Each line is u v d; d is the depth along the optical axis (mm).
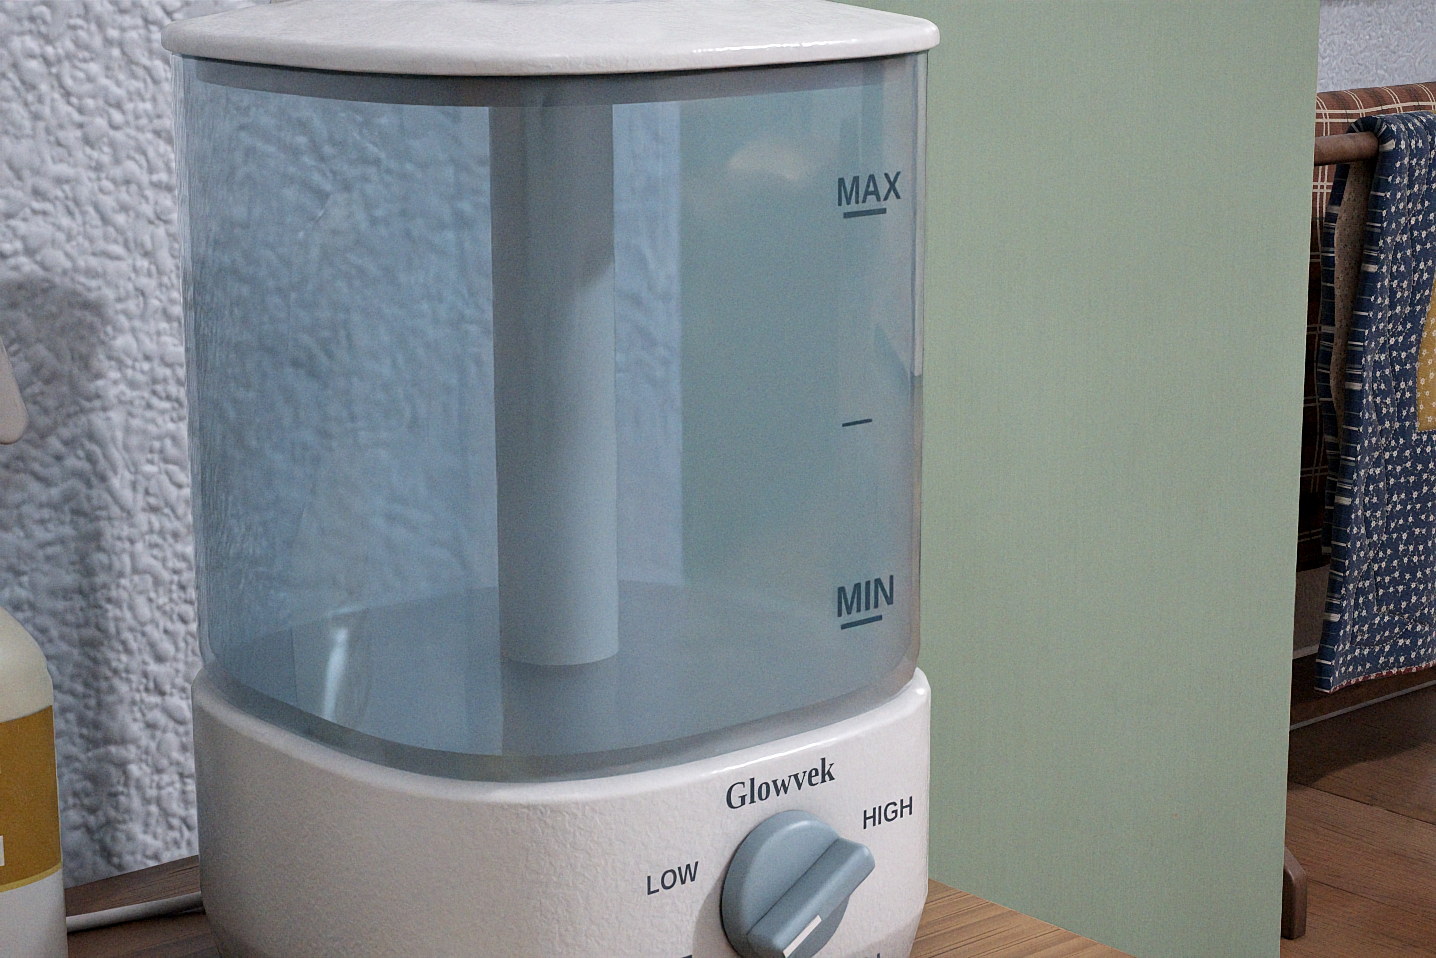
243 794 769
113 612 923
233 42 716
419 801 714
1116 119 1260
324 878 743
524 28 686
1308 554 2598
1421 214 2250
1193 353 1322
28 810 741
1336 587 2280
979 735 1269
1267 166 1335
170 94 905
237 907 781
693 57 683
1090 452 1286
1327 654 2283
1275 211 1344
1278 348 1363
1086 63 1241
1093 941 859
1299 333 1372
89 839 932
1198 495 1342
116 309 906
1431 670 2500
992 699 1270
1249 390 1354
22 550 898
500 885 713
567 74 670
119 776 935
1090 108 1248
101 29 886
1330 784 2603
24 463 893
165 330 918
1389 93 2530
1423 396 2287
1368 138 2218
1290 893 2227
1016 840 1297
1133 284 1286
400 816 719
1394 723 2783
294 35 704
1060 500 1278
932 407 1214
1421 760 2669
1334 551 2274
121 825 939
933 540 1228
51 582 907
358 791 726
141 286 910
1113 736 1330
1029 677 1284
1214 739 1381
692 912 731
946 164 1195
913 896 795
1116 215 1271
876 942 780
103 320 903
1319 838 2463
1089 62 1243
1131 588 1321
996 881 1293
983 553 1251
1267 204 1339
